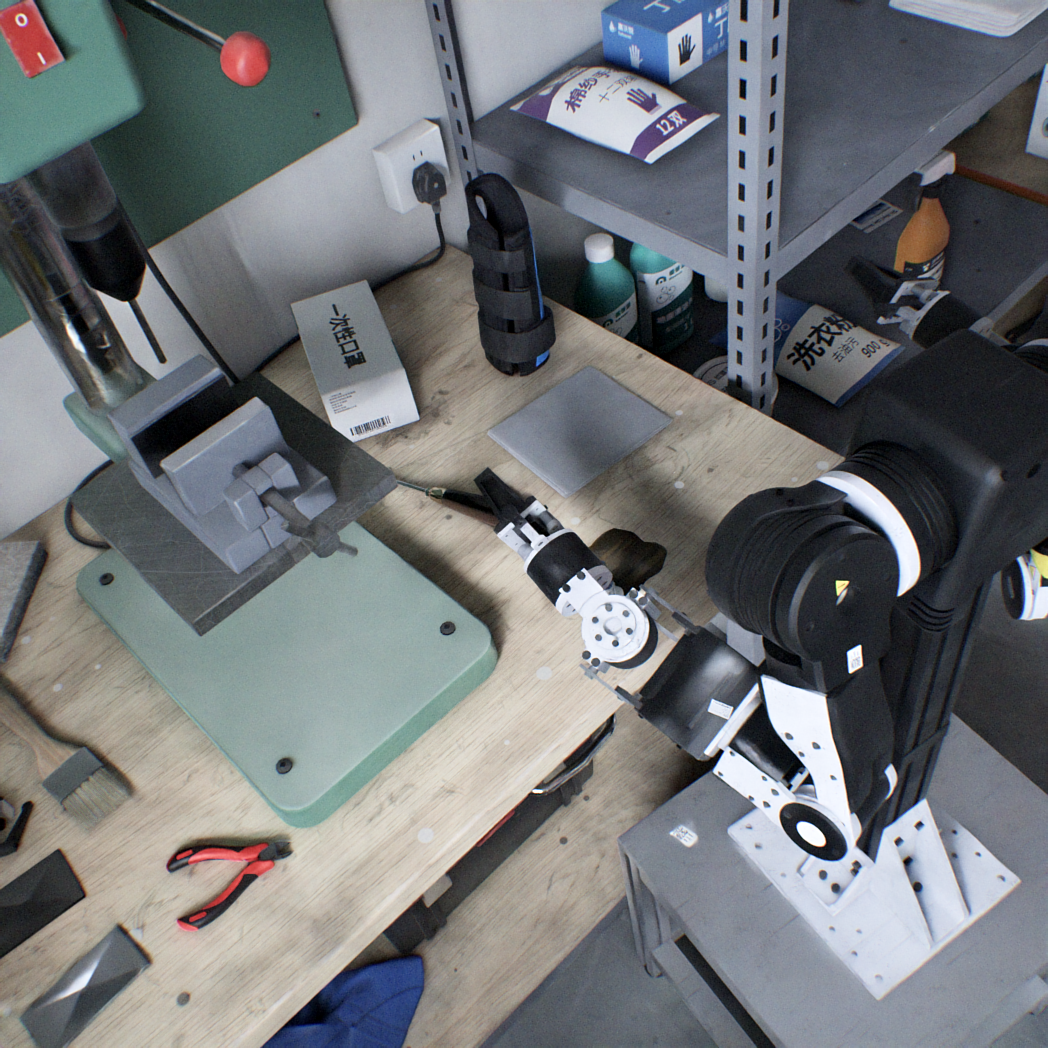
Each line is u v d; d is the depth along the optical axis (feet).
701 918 4.300
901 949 4.090
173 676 3.579
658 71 4.796
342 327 4.361
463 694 3.491
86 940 3.185
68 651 3.878
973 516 2.382
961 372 2.485
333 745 3.329
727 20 4.836
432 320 4.756
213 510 2.834
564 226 5.664
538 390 4.382
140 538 2.944
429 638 3.529
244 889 3.195
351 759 3.289
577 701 3.456
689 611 3.610
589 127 4.509
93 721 3.672
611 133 4.444
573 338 4.550
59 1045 2.988
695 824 4.546
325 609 3.665
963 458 2.346
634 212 4.256
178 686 3.551
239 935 3.129
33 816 3.473
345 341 4.303
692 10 4.730
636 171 4.427
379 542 3.819
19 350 3.959
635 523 3.879
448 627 3.530
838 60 4.739
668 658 2.986
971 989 4.000
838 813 2.713
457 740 3.429
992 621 6.721
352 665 3.505
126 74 2.088
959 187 6.497
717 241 4.067
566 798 5.405
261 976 3.046
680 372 4.331
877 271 3.615
